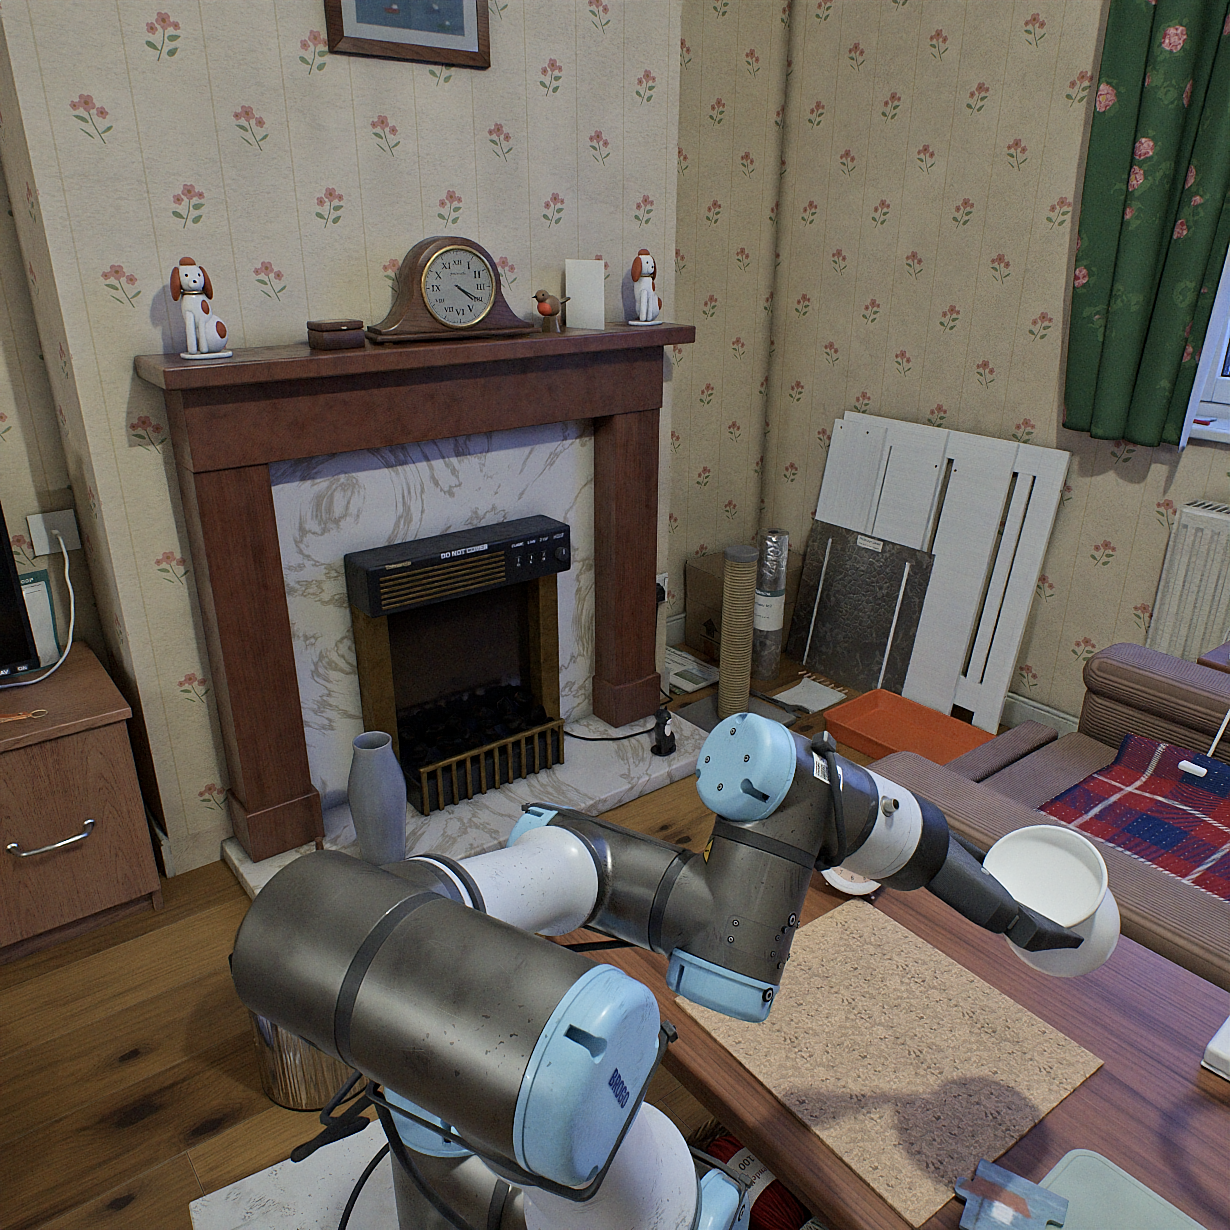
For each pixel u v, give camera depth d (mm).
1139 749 1612
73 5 1563
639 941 568
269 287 1877
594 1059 338
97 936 1945
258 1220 703
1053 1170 785
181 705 2018
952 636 2715
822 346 3002
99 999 1788
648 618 2614
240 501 1848
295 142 1828
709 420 3106
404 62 1906
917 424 2780
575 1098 329
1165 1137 816
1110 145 2108
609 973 367
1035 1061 885
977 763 1698
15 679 1935
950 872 612
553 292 2268
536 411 2185
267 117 1786
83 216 1657
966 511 2660
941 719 2700
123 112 1648
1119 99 2076
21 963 1874
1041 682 2673
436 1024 355
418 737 2358
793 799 547
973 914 605
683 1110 1571
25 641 1805
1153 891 1124
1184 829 1458
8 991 1806
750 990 528
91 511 1909
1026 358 2494
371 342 1966
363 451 2066
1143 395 2146
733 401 3146
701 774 572
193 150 1729
